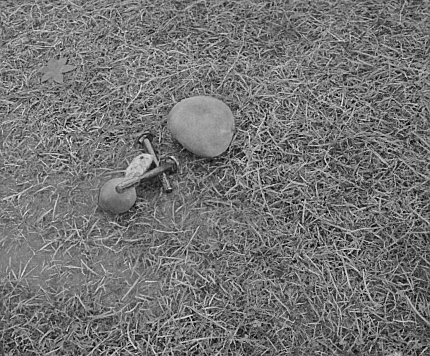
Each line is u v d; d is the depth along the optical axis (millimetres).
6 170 1174
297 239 1007
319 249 989
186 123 1092
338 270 974
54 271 1021
